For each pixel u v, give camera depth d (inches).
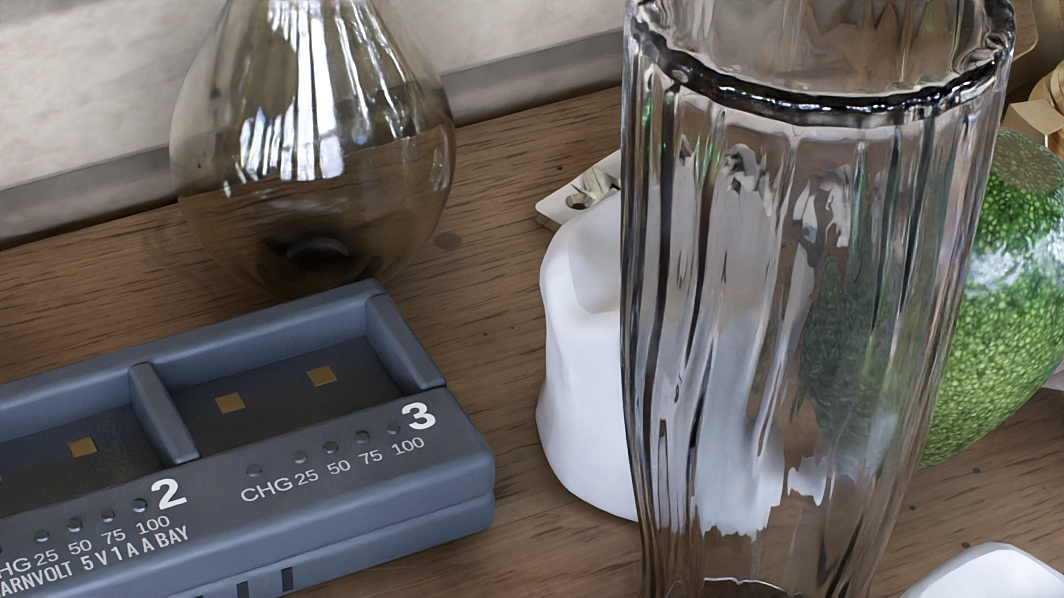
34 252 28.26
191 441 23.81
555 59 31.36
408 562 24.25
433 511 23.84
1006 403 22.89
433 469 23.58
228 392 25.23
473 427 24.11
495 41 30.33
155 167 29.35
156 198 29.57
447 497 23.78
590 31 30.94
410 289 27.83
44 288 27.71
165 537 22.69
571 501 25.02
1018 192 21.71
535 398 26.33
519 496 25.07
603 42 31.59
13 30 27.12
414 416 24.16
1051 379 26.52
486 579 24.08
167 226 28.72
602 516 24.85
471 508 24.07
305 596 23.82
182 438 23.83
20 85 27.51
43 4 27.14
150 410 24.19
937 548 24.54
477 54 30.30
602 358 23.34
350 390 25.31
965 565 20.35
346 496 23.23
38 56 27.44
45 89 27.69
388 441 23.87
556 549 24.44
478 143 30.24
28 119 27.77
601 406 23.84
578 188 29.13
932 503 25.09
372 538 23.66
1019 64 31.26
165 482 23.29
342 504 23.20
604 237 24.27
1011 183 21.75
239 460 23.59
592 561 24.32
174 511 22.98
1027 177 21.88
